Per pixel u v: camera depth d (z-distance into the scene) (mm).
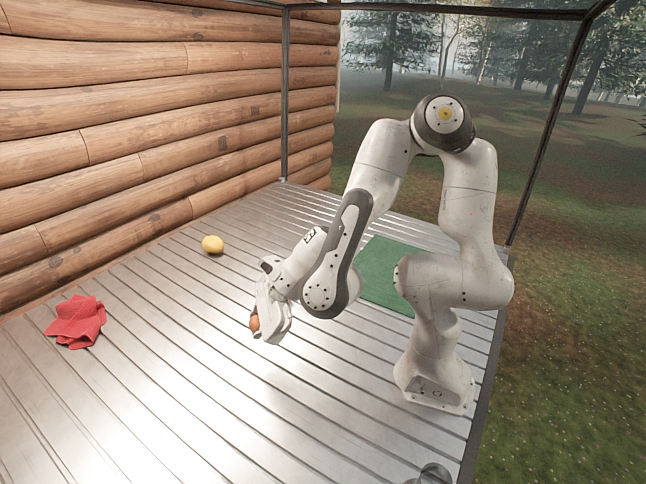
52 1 911
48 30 930
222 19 1439
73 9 954
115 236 1369
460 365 770
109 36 1078
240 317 999
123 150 1273
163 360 841
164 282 1110
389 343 943
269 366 851
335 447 671
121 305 994
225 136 1741
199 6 1343
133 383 762
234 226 1473
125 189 1370
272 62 1836
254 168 2074
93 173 1196
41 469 584
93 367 786
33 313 925
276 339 708
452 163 619
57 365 779
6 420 656
